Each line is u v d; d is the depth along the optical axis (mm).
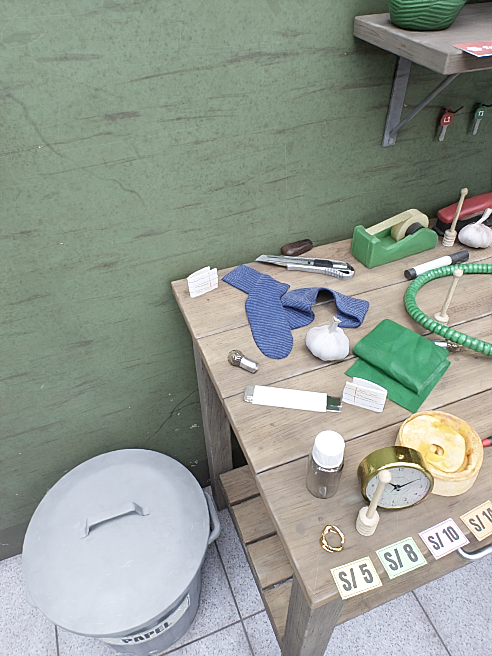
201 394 969
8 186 627
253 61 638
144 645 967
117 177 672
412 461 472
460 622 1084
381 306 758
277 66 654
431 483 483
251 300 750
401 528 502
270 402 619
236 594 1133
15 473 1001
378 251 807
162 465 965
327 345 643
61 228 691
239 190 758
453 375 653
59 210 672
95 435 1016
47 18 528
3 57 536
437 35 564
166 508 888
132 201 704
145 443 1099
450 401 622
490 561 1179
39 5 518
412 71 733
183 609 938
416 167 860
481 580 1148
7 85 554
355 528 503
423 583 963
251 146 716
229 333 718
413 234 826
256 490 1112
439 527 501
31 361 826
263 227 822
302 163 768
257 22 608
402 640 1061
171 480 934
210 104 654
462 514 512
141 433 1069
